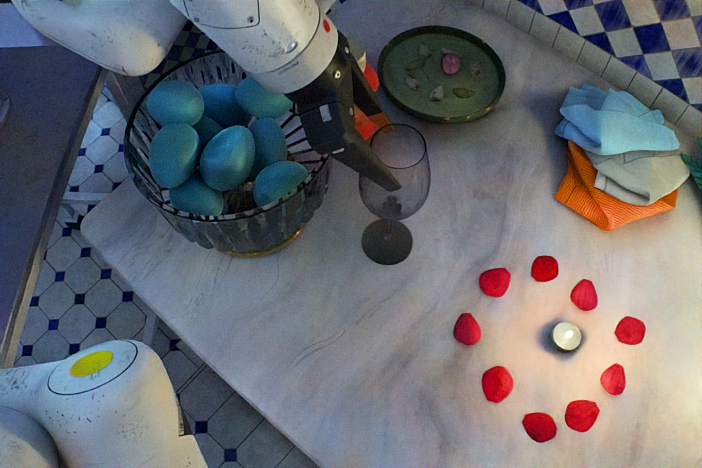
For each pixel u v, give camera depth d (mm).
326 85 440
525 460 646
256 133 661
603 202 774
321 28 403
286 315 729
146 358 299
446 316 731
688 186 829
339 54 440
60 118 900
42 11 358
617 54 871
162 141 599
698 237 787
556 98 903
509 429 664
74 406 265
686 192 823
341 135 449
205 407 1432
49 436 288
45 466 263
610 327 724
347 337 717
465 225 792
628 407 674
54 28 367
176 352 1498
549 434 655
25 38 1635
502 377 692
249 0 346
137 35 370
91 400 267
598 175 784
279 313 731
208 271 756
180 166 603
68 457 277
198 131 667
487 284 747
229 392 1452
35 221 809
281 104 675
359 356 706
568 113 838
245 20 356
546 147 856
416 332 721
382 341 715
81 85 934
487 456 649
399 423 668
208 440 1392
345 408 676
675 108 862
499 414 672
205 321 724
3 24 1557
